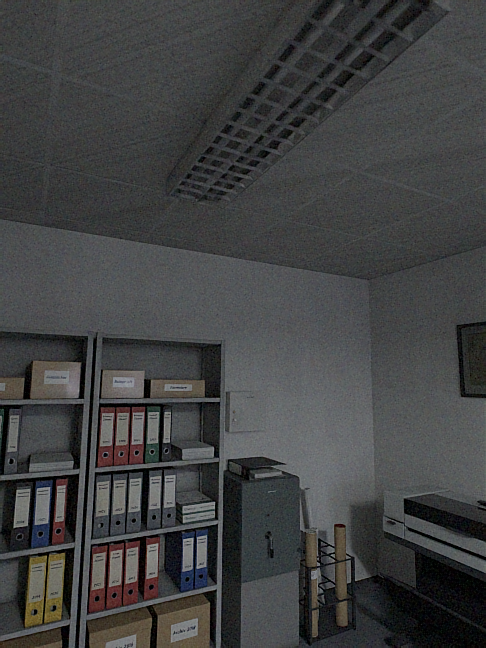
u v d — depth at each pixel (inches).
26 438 92.76
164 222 97.47
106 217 94.87
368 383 143.35
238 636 96.56
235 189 74.39
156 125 60.55
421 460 123.92
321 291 138.41
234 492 102.91
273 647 99.05
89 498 85.45
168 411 95.79
